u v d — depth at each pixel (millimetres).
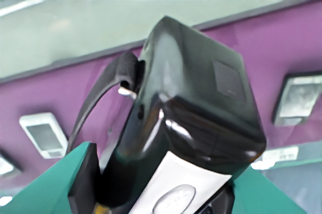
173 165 66
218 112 64
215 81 71
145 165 70
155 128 63
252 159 67
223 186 74
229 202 73
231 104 68
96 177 99
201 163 65
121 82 82
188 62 71
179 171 66
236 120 65
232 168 67
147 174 72
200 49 78
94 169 96
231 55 86
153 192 75
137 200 81
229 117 65
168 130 61
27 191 72
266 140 68
